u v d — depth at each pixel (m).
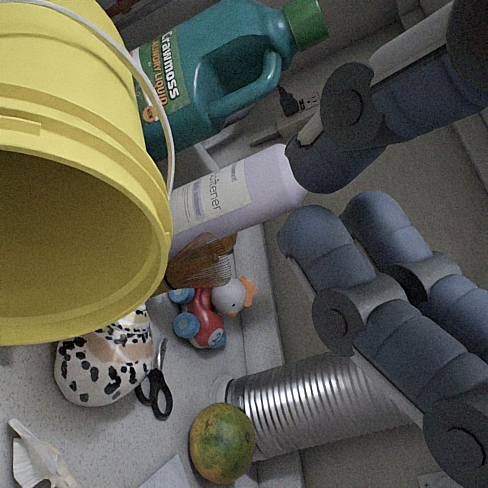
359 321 0.090
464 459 0.079
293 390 0.594
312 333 0.766
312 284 0.099
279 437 0.598
